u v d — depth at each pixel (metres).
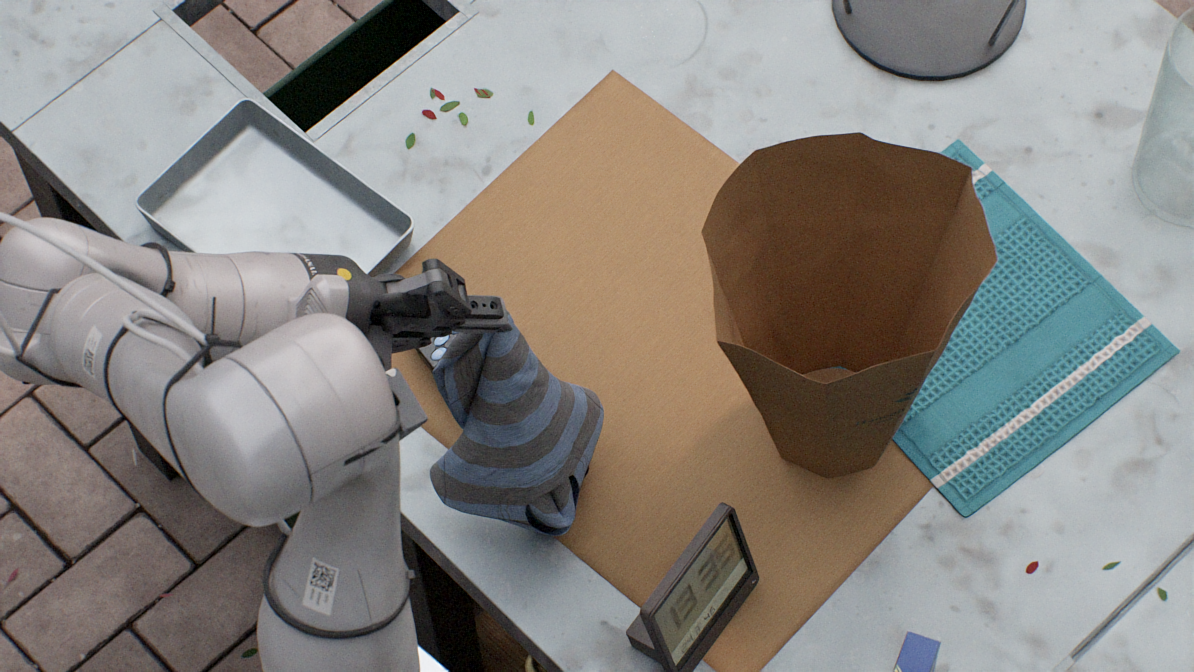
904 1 2.380
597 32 2.385
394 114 2.351
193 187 2.319
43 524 3.168
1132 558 2.140
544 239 2.289
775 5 2.393
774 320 2.142
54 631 3.106
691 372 2.227
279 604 1.561
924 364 1.926
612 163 2.322
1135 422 2.195
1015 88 2.347
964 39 2.359
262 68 3.455
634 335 2.244
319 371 1.428
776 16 2.388
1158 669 2.097
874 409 2.001
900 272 2.094
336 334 1.442
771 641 2.116
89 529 3.163
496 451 2.036
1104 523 2.155
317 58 2.740
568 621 2.129
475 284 2.271
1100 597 2.126
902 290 2.109
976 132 2.327
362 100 2.358
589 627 2.126
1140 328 2.232
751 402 2.212
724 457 2.190
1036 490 2.170
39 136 2.351
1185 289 2.251
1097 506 2.162
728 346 1.924
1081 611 2.121
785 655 2.111
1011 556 2.144
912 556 2.146
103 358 1.558
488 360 1.954
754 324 2.107
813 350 2.198
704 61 2.368
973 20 2.368
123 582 3.132
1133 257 2.266
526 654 2.839
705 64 2.367
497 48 2.380
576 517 2.170
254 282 1.763
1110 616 2.118
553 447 2.048
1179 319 2.238
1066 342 2.228
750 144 2.327
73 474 3.197
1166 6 3.461
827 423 2.007
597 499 2.176
